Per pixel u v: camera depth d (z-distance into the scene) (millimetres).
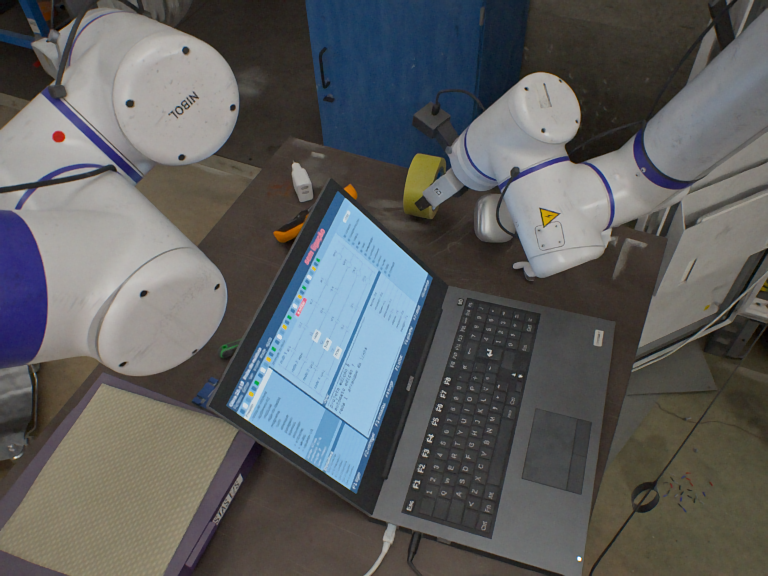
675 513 1761
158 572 833
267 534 902
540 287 1145
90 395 997
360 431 916
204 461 922
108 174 507
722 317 1812
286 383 860
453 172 1044
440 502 897
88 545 856
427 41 1759
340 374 922
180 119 519
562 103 868
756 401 1952
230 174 2665
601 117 2297
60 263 405
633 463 1851
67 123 516
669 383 1973
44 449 945
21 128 518
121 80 488
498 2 1735
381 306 1010
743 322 1911
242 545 895
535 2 2104
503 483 911
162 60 493
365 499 890
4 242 386
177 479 907
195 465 919
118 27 539
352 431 907
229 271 1197
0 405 1952
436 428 966
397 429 959
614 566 1685
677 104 780
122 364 454
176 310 457
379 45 1831
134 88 490
